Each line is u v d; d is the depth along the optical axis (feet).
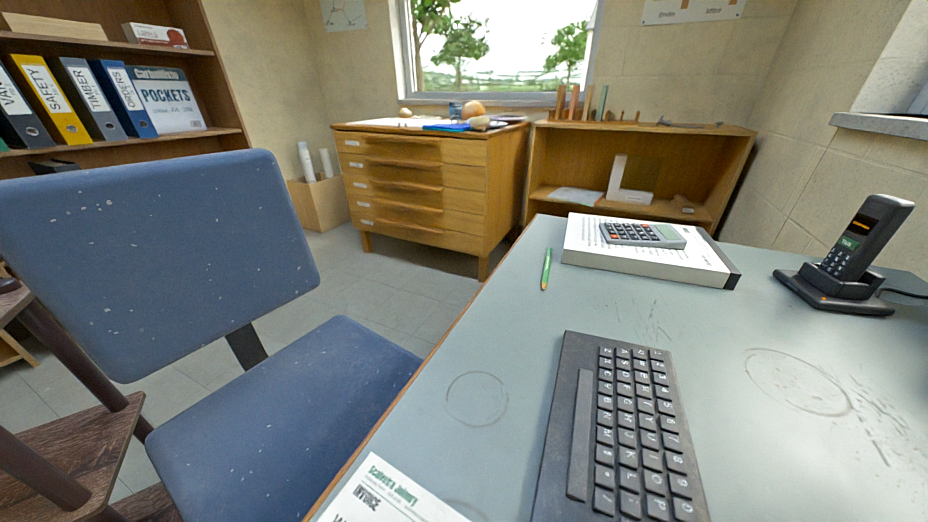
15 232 1.394
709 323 1.486
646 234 2.049
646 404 1.022
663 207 5.488
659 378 1.110
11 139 3.898
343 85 8.002
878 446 0.971
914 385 1.173
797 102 3.653
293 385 2.226
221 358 4.364
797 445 0.973
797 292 1.677
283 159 7.766
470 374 1.215
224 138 6.282
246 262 2.196
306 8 7.448
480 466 0.917
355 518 0.801
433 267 6.634
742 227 4.311
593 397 1.070
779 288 1.753
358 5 6.854
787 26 4.361
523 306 1.601
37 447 2.066
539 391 1.147
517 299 1.655
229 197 2.048
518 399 1.117
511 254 2.114
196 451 1.817
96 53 4.719
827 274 1.608
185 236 1.893
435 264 6.750
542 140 6.117
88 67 4.084
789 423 1.038
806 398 1.123
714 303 1.627
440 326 4.967
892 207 1.380
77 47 4.388
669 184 5.846
